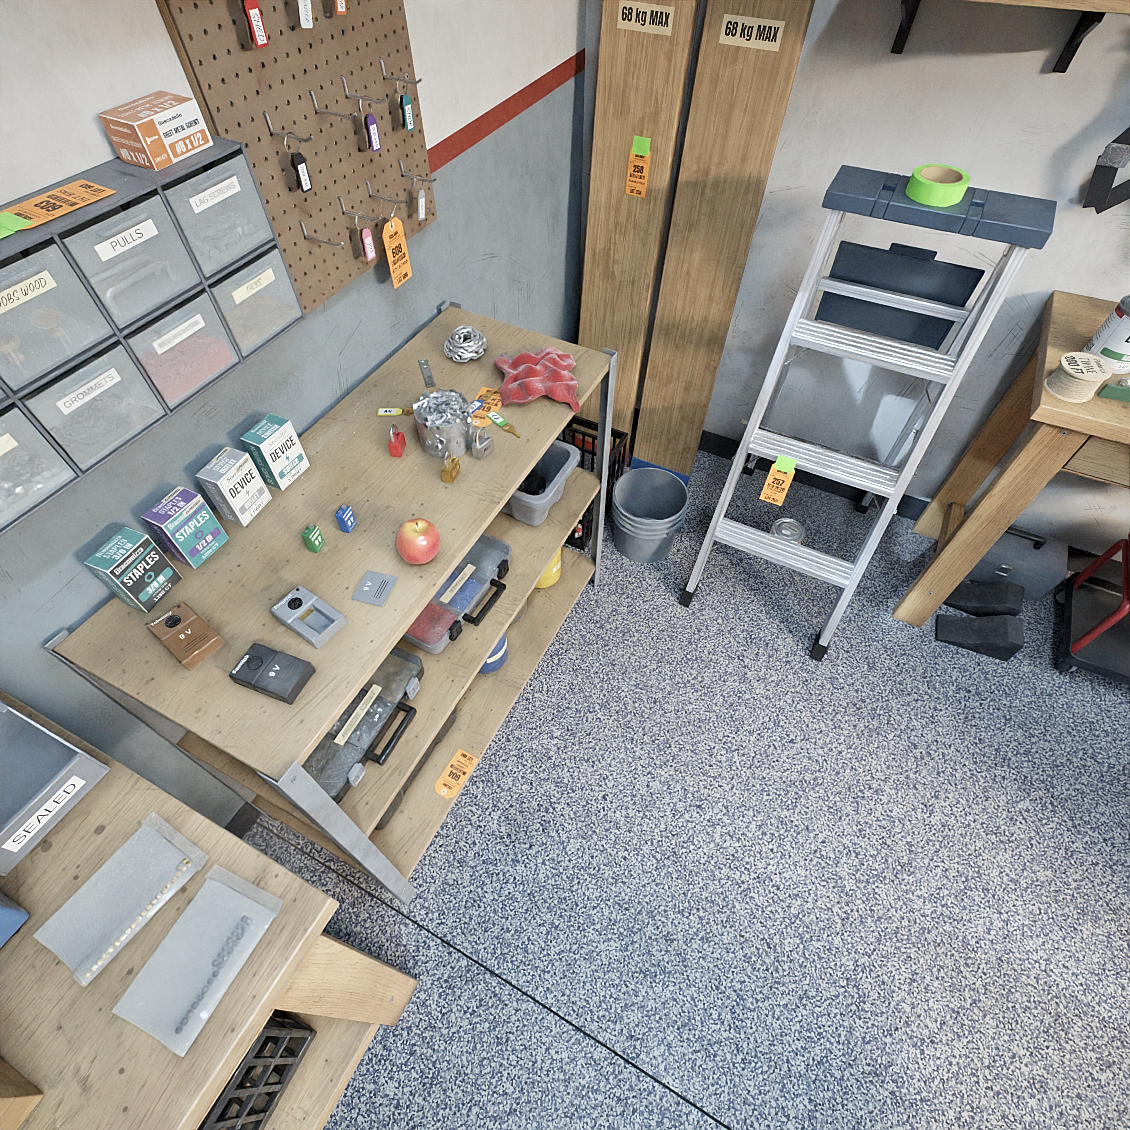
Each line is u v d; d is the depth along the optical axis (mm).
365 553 1083
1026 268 1621
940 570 1824
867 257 1537
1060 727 1827
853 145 1602
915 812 1681
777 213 1787
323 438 1258
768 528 2272
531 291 1942
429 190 1337
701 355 2019
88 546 985
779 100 1522
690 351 2028
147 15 811
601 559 2185
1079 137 1417
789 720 1832
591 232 1929
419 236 1397
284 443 1131
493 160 1537
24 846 772
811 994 1443
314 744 890
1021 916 1541
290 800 916
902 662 1948
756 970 1469
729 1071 1362
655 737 1800
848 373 2020
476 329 1430
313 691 928
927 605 1940
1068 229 1532
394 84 1157
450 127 1363
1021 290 1658
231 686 933
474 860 1605
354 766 1184
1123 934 1523
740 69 1519
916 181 1288
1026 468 1502
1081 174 1456
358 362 1368
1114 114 1371
